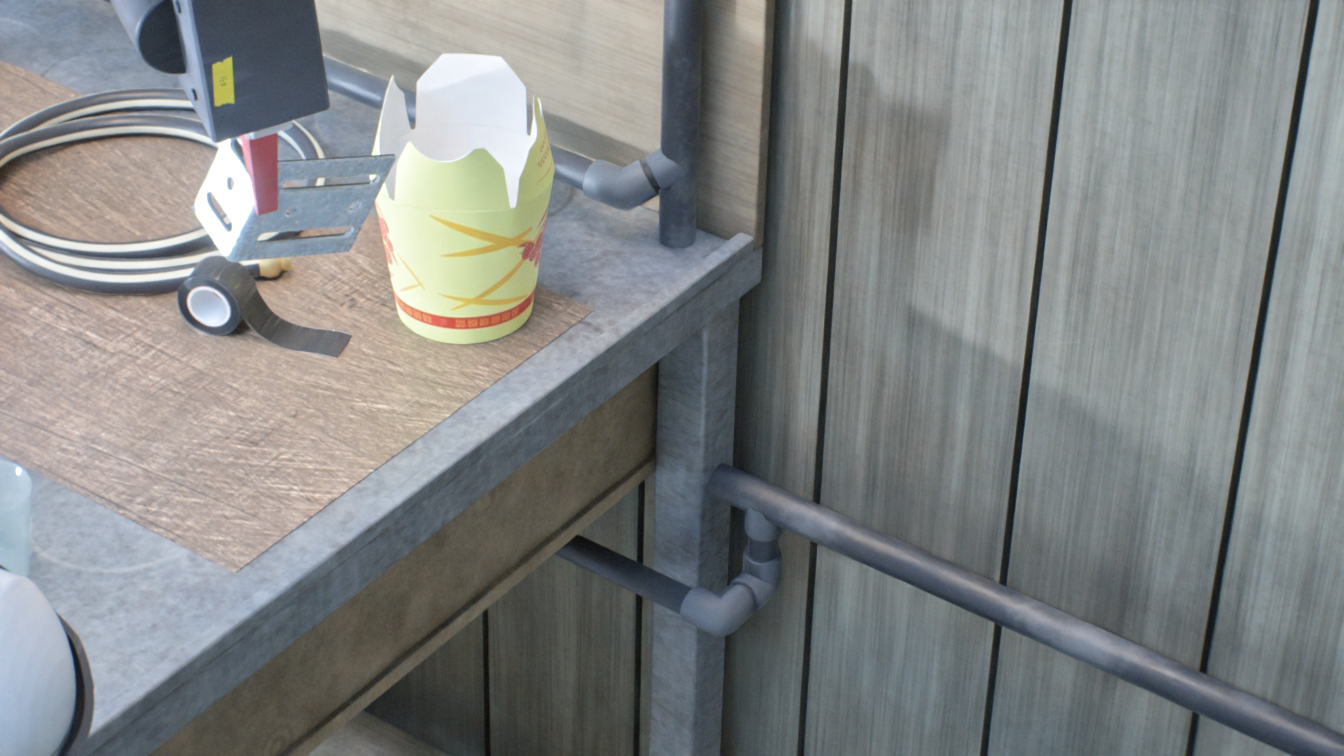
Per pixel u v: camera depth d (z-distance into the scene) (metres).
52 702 1.019
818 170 1.839
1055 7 1.673
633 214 1.910
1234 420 1.733
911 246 1.822
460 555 1.802
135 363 1.748
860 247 1.848
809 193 1.853
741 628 2.085
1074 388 1.796
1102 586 1.858
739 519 2.033
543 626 2.221
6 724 0.999
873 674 2.024
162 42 1.287
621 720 2.217
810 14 1.784
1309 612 1.766
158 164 1.946
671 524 1.987
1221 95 1.633
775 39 1.810
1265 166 1.637
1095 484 1.822
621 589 2.145
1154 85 1.657
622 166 1.911
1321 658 1.777
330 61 1.970
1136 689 1.881
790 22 1.797
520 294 1.770
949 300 1.824
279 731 1.698
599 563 1.991
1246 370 1.711
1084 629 1.826
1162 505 1.797
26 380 1.730
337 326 1.787
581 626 2.193
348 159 1.405
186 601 1.561
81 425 1.693
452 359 1.760
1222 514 1.772
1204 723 1.859
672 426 1.941
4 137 1.942
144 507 1.628
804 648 2.057
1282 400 1.705
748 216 1.863
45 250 1.824
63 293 1.810
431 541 1.767
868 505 1.951
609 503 1.935
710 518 1.980
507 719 2.303
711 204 1.878
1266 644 1.798
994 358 1.824
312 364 1.752
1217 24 1.613
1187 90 1.645
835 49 1.785
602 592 2.160
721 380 1.921
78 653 1.065
